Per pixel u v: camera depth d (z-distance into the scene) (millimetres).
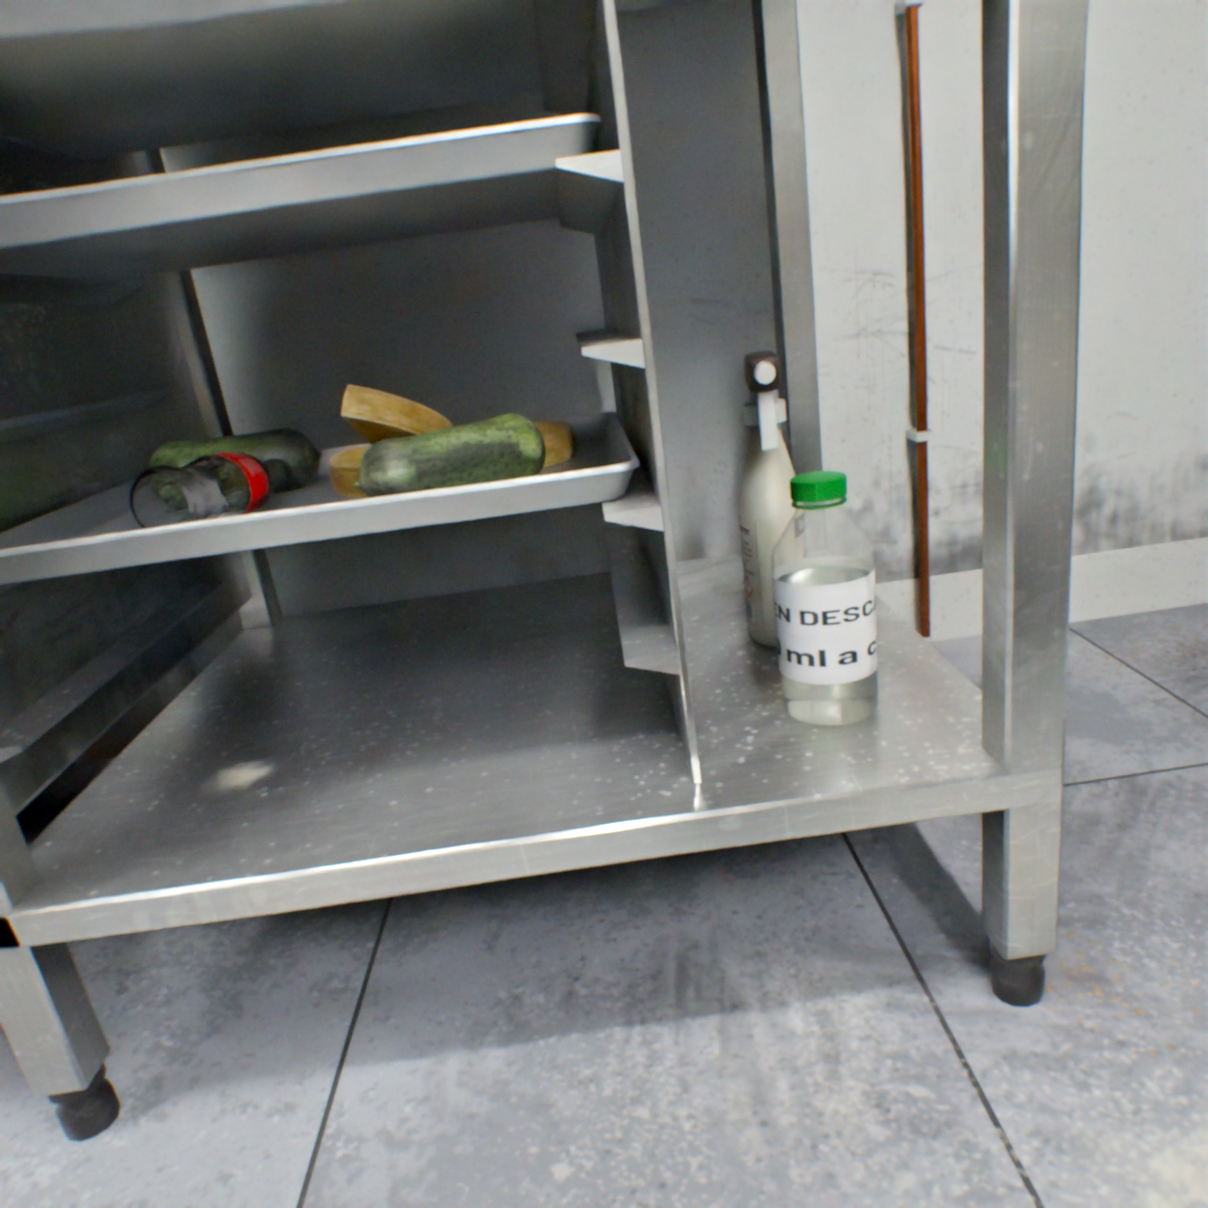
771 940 776
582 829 604
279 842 640
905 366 1211
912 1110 602
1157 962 695
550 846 603
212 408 1056
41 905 601
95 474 809
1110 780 938
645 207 1131
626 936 805
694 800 619
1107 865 812
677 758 679
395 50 612
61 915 600
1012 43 466
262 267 1129
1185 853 812
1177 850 818
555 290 1156
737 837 609
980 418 1239
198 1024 769
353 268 1135
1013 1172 551
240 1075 708
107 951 883
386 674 929
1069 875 806
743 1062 659
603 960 780
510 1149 614
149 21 505
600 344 553
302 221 615
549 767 691
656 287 1161
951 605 1321
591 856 608
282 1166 623
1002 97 482
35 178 768
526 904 867
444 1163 610
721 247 1150
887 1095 616
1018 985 666
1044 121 477
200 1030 762
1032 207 490
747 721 722
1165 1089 590
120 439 862
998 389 537
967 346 1207
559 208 715
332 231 695
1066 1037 641
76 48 528
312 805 685
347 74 652
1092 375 1228
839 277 1170
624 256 589
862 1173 564
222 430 1070
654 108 1095
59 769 698
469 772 701
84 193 521
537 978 770
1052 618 569
